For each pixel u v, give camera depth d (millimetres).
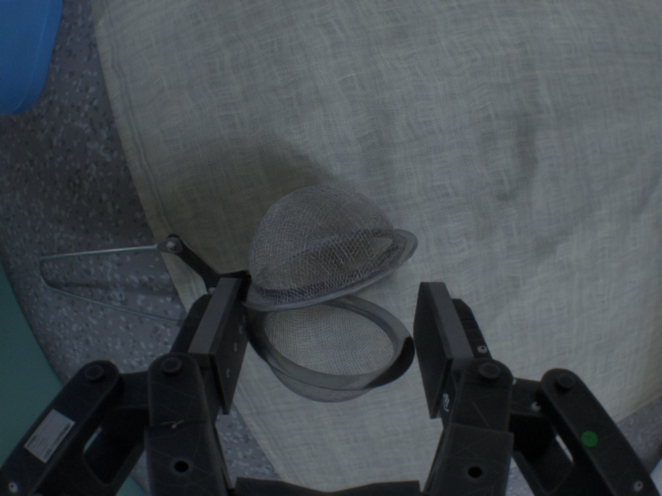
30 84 117
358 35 116
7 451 110
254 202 138
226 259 146
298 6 114
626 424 166
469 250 137
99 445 78
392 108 124
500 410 70
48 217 148
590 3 99
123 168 138
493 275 140
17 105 120
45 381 167
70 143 135
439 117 123
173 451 56
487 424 67
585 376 153
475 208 132
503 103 119
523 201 130
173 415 69
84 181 141
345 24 115
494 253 137
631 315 141
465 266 140
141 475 205
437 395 92
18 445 51
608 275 136
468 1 108
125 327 162
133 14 116
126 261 151
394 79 120
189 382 78
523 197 129
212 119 129
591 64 109
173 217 142
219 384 92
